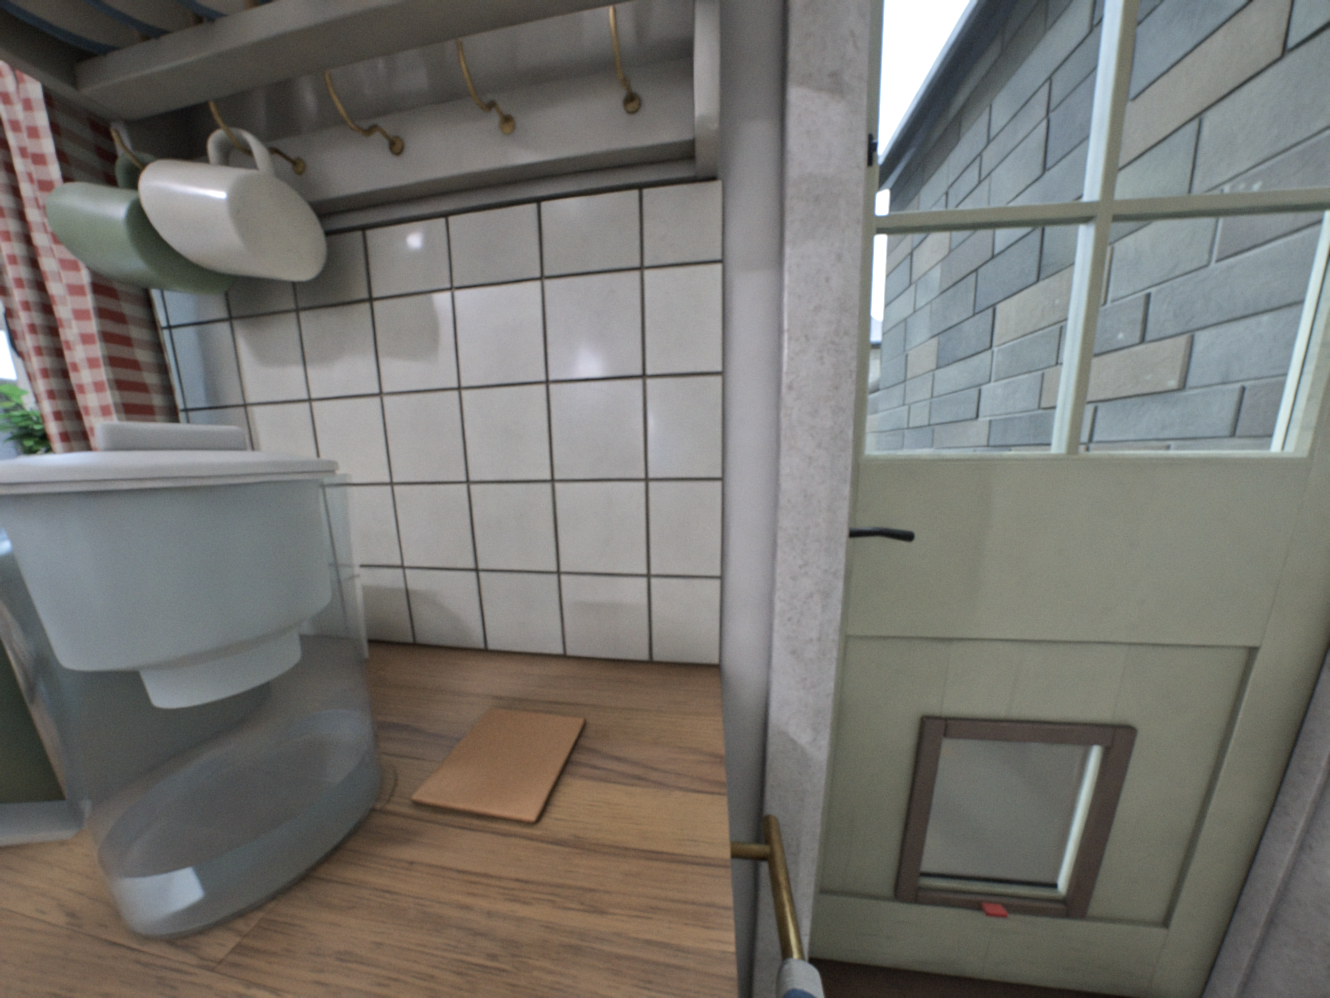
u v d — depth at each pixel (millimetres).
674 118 289
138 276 312
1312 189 448
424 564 421
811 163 292
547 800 238
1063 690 607
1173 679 579
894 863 710
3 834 134
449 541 411
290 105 348
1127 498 536
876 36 481
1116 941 664
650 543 379
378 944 162
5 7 240
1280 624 534
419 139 319
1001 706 627
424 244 359
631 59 302
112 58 287
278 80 300
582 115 298
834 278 305
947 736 636
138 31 292
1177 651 571
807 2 272
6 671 192
